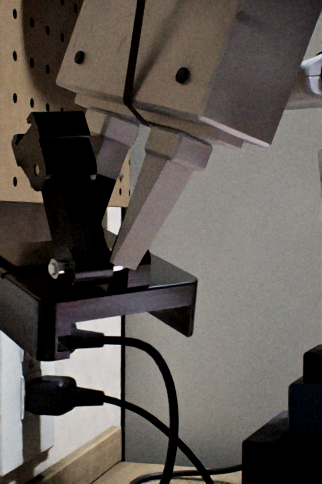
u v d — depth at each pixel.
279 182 0.792
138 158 0.826
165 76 0.360
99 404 0.616
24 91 0.577
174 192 0.375
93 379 0.770
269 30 0.341
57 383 0.614
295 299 0.792
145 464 0.794
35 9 0.591
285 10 0.342
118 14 0.404
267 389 0.801
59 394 0.612
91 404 0.617
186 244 0.816
